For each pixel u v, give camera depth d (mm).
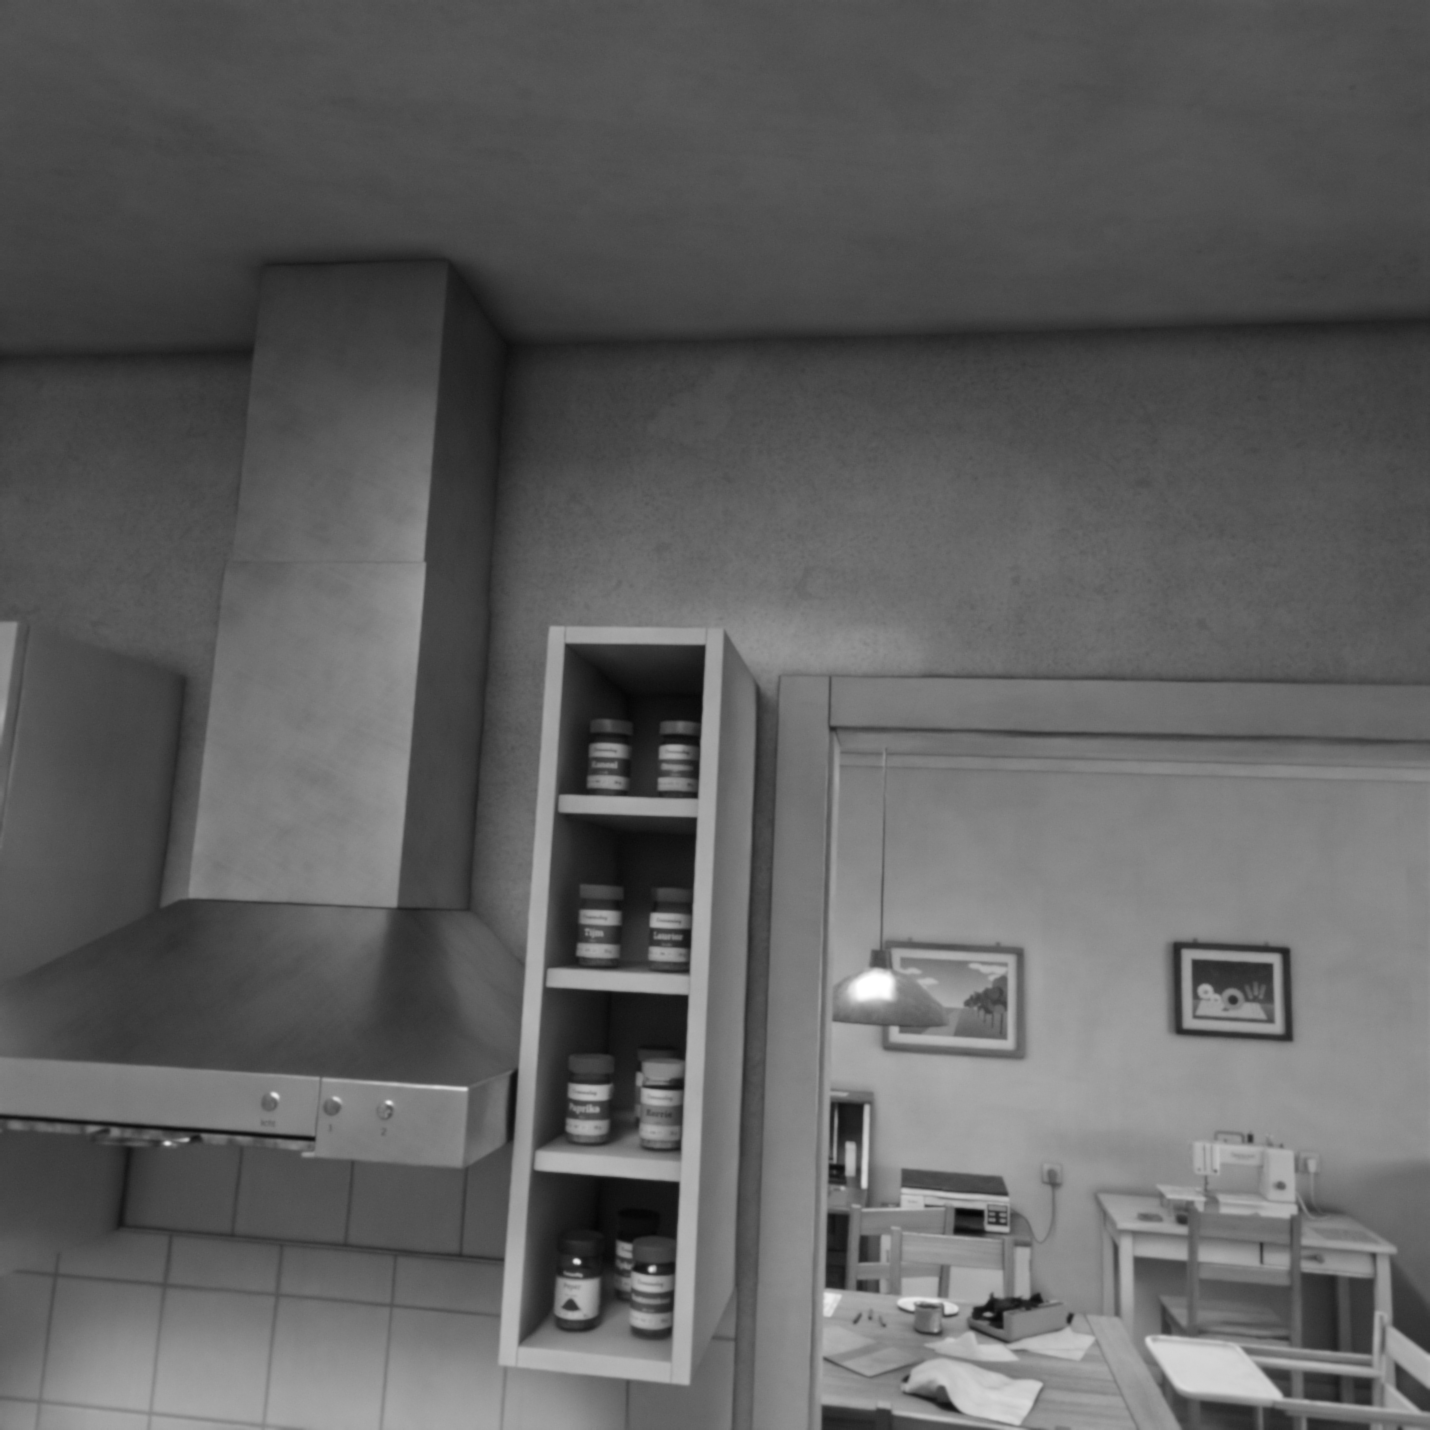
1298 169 1261
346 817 1404
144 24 1129
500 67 1161
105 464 1799
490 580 1681
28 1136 1435
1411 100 1153
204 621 1735
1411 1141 5259
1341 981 5398
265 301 1534
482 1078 1158
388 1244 1548
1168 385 1584
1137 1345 5289
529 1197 1217
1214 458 1560
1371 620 1500
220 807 1429
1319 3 1039
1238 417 1564
